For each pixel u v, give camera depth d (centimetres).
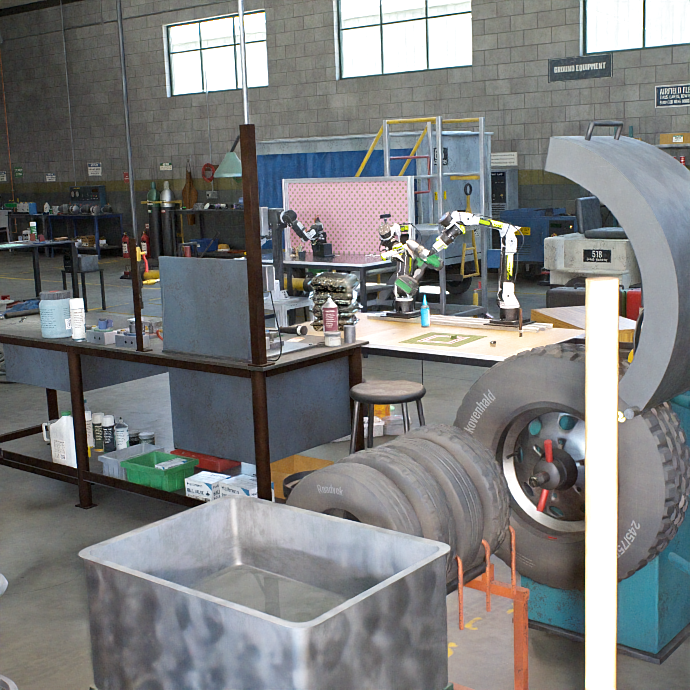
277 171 1229.7
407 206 898.8
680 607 347.1
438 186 885.8
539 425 348.2
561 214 1291.9
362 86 1536.6
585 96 1319.4
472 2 1400.0
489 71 1400.0
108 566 210.6
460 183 1157.4
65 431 515.6
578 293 800.6
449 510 255.8
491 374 317.3
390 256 506.0
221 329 433.5
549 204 1374.6
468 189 1171.0
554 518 320.4
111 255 1966.2
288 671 183.1
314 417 455.2
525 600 283.3
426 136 1100.1
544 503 309.1
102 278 1209.4
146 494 475.1
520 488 326.3
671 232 262.8
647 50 1260.1
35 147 2063.6
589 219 1050.8
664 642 338.3
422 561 207.0
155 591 203.7
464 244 1144.4
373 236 927.7
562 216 1275.0
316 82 1590.5
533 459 318.7
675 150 1257.5
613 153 274.8
